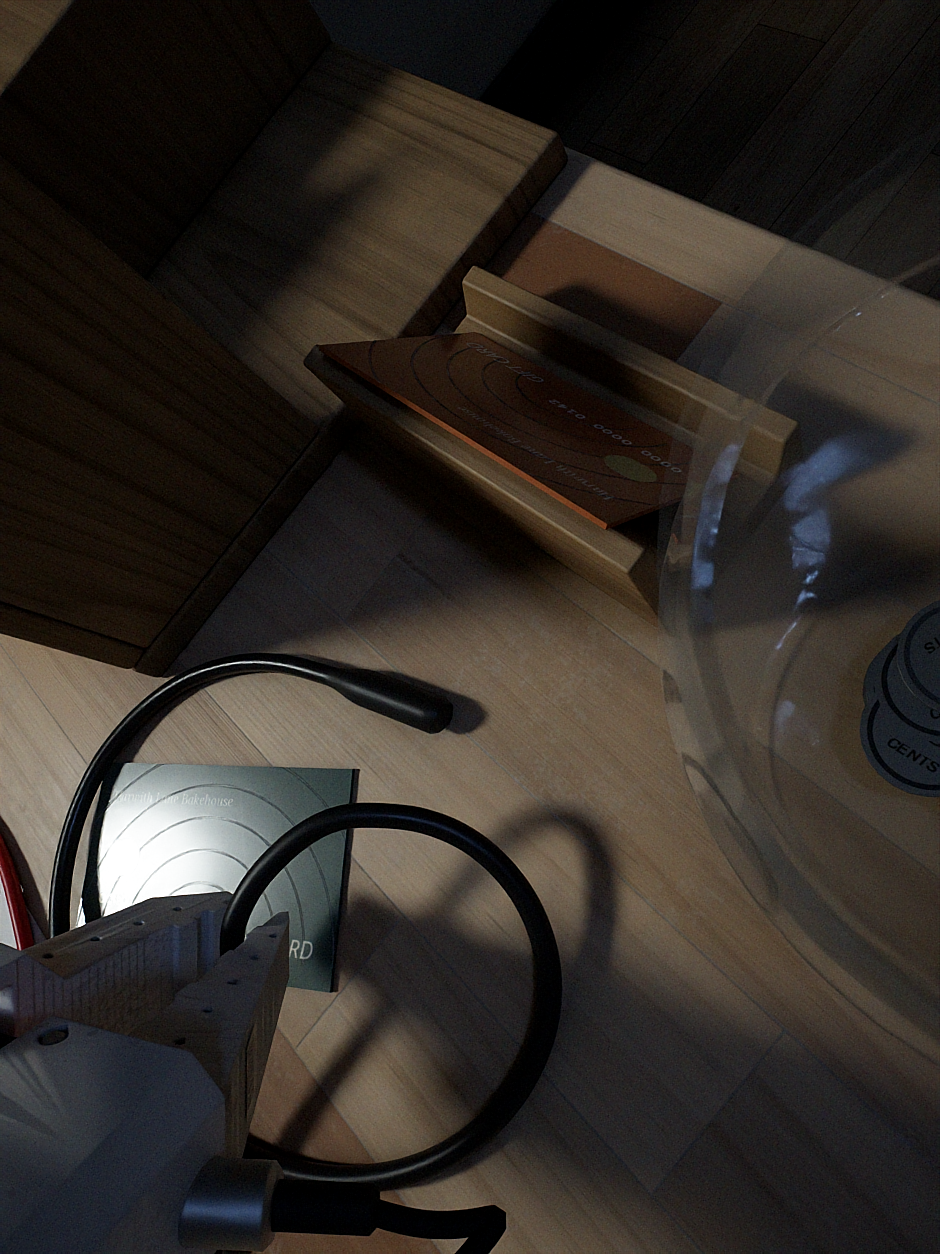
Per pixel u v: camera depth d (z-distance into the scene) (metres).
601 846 0.194
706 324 0.221
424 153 0.261
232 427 0.221
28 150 0.248
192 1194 0.121
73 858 0.244
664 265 0.231
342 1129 0.198
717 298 0.222
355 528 0.246
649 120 1.399
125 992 0.172
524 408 0.194
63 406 0.186
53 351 0.177
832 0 1.329
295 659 0.232
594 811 0.197
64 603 0.216
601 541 0.161
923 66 1.237
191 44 0.263
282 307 0.266
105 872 0.243
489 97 1.369
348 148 0.275
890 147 1.221
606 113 1.438
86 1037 0.132
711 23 1.407
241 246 0.282
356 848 0.217
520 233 0.254
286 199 0.280
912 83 1.236
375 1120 0.196
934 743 0.163
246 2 0.267
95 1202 0.106
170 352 0.197
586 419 0.198
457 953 0.199
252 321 0.269
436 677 0.222
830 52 1.304
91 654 0.232
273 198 0.282
